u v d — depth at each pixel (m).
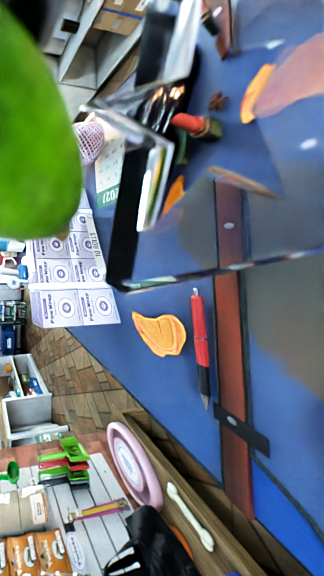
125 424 0.973
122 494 0.879
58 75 1.471
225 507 0.748
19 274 0.846
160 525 0.681
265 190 0.056
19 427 2.294
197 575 0.579
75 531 0.765
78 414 1.796
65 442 0.968
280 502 0.148
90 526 0.779
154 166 0.050
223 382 0.179
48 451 1.082
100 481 0.925
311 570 0.134
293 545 0.141
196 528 0.639
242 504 0.164
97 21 1.114
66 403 2.030
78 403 1.801
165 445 0.985
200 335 0.192
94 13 1.021
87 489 0.894
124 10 1.060
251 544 0.676
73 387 1.898
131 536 0.681
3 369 3.199
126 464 0.910
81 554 0.683
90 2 1.050
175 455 0.935
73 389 1.897
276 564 0.620
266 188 0.055
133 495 0.863
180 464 0.912
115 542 0.739
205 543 0.613
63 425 2.083
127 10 1.060
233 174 0.051
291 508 0.143
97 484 0.914
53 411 2.348
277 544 0.619
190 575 0.578
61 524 0.783
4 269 0.845
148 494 0.833
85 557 0.677
